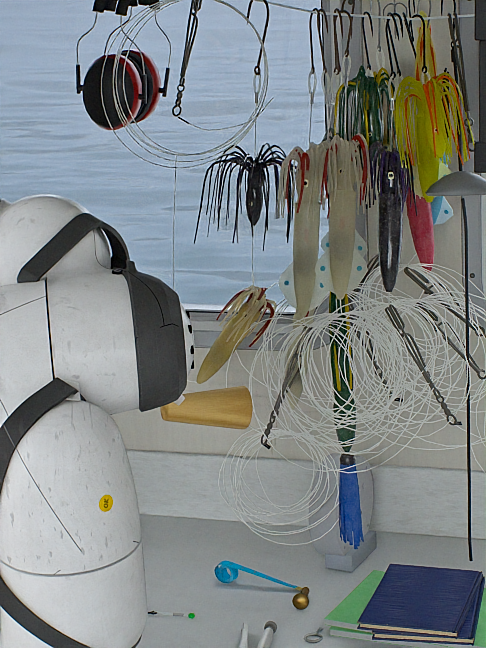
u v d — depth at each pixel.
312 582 2.243
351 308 2.168
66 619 1.145
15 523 1.133
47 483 1.116
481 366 2.308
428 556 2.312
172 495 2.502
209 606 2.182
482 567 2.264
